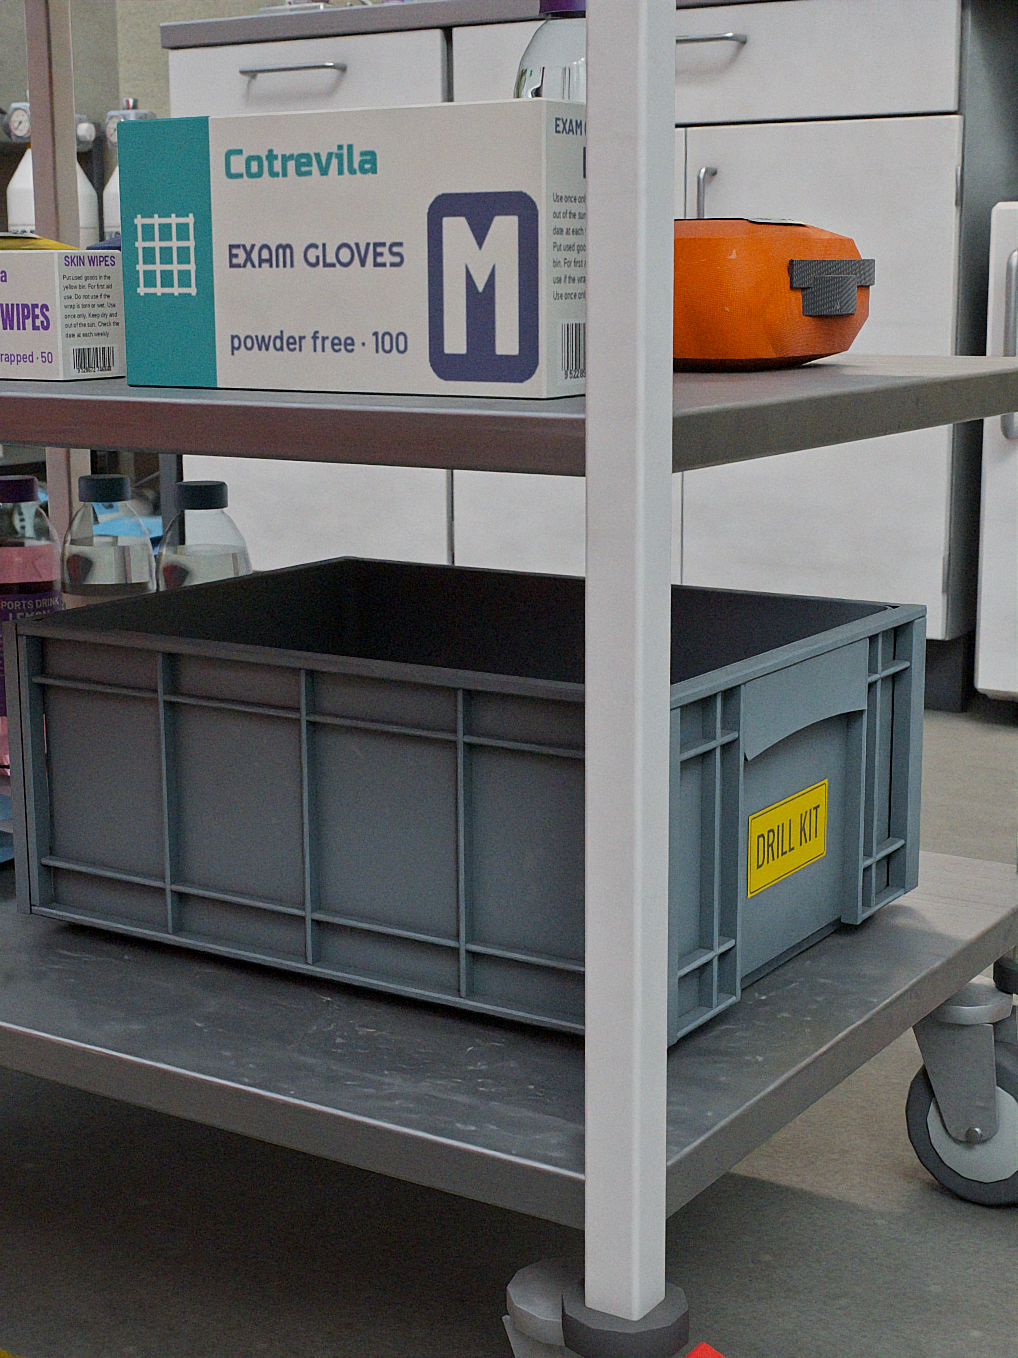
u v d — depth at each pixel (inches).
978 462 102.18
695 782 37.70
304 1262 46.90
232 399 34.16
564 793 37.40
